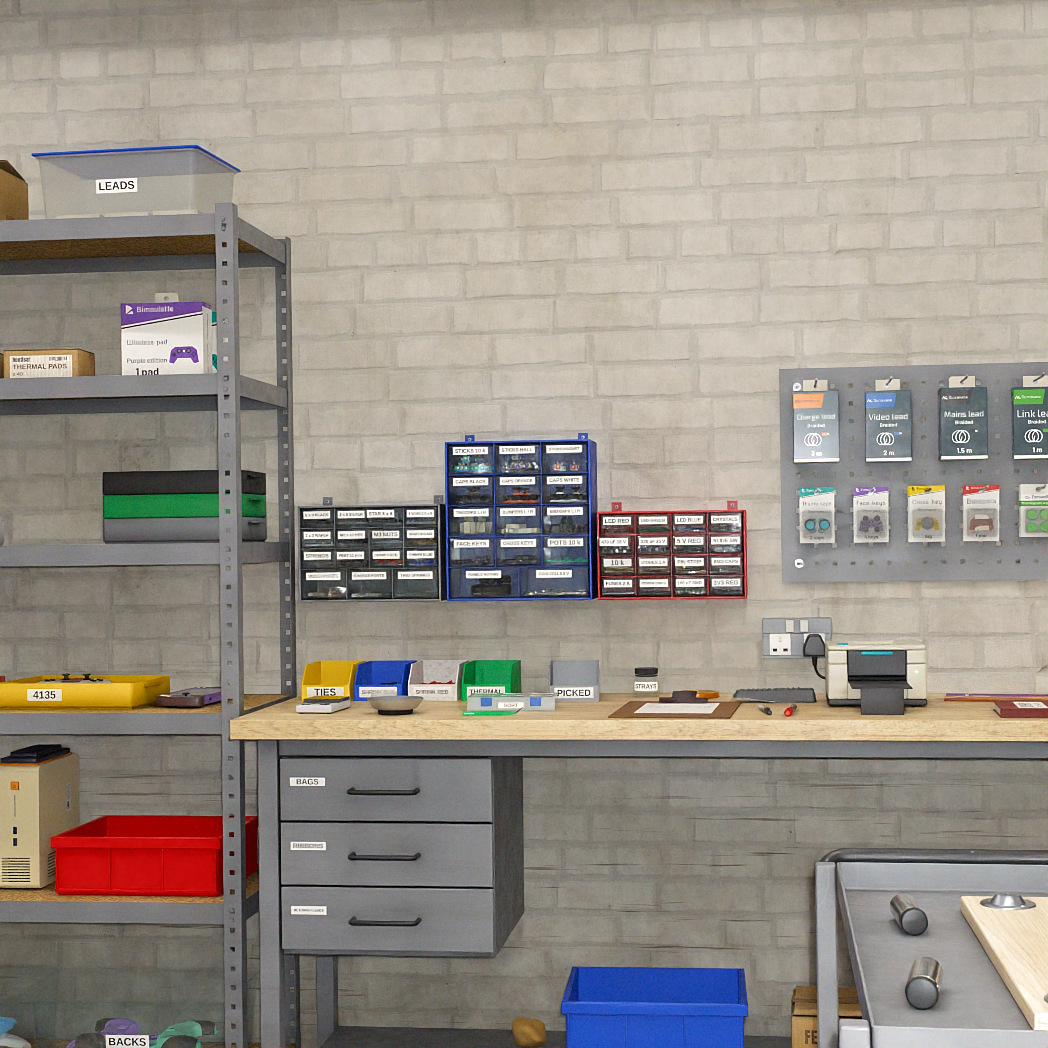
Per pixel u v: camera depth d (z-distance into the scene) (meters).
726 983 3.774
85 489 4.130
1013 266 3.855
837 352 3.905
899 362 3.888
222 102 4.089
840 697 3.578
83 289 4.131
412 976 4.029
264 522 4.019
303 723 3.467
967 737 3.301
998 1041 1.425
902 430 3.835
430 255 4.024
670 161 3.954
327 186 4.056
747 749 3.428
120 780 4.119
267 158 4.075
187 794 4.097
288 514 4.067
